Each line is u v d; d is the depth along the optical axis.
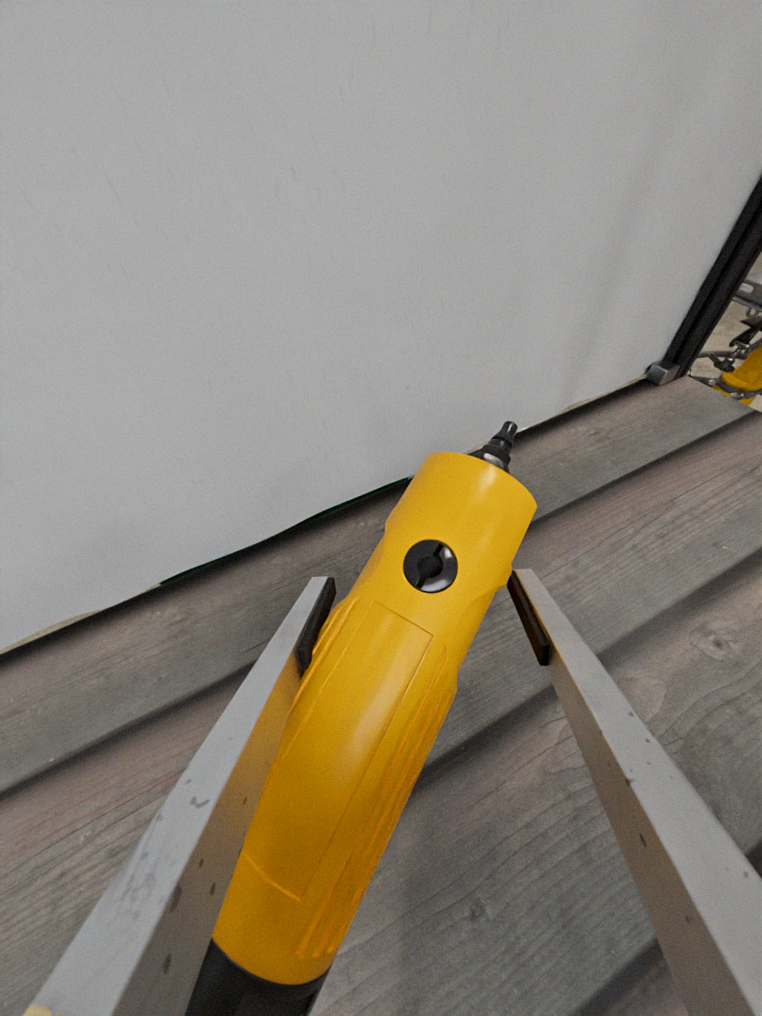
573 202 0.329
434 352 0.372
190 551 0.407
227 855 0.054
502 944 0.227
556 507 0.439
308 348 0.314
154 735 0.317
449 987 0.218
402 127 0.239
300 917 0.067
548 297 0.391
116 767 0.304
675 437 0.499
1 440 0.257
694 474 0.454
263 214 0.239
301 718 0.079
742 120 0.353
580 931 0.228
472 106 0.249
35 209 0.192
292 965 0.066
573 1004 0.211
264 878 0.068
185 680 0.345
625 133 0.306
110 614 0.396
